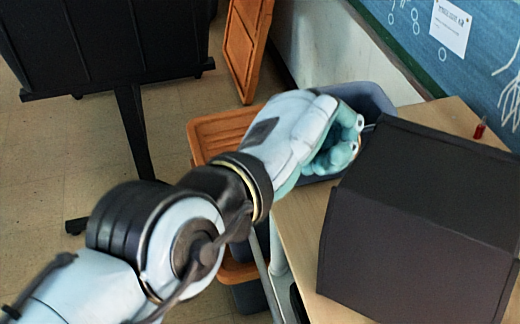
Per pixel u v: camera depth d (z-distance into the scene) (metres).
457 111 1.069
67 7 1.391
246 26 2.619
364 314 0.720
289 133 0.425
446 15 1.152
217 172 0.379
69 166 2.372
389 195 0.567
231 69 2.876
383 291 0.654
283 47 2.739
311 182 0.920
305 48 2.341
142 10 1.459
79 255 0.315
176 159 2.381
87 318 0.280
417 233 0.556
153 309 0.311
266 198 0.388
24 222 2.123
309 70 2.349
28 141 2.521
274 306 0.810
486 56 1.044
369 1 1.537
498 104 1.037
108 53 1.539
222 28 3.315
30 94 1.587
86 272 0.293
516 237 0.519
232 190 0.362
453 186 0.570
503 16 0.970
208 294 1.832
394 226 0.569
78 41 1.477
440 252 0.554
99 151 2.444
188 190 0.328
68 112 2.690
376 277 0.644
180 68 1.656
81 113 2.679
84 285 0.287
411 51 1.346
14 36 1.416
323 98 0.441
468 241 0.525
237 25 2.742
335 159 0.465
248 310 1.732
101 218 0.332
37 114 2.687
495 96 1.042
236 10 2.774
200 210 0.326
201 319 1.759
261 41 2.414
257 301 1.700
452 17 1.131
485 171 0.587
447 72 1.198
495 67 1.023
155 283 0.306
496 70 1.022
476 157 0.607
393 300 0.654
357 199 0.577
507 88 1.000
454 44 1.144
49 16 1.398
